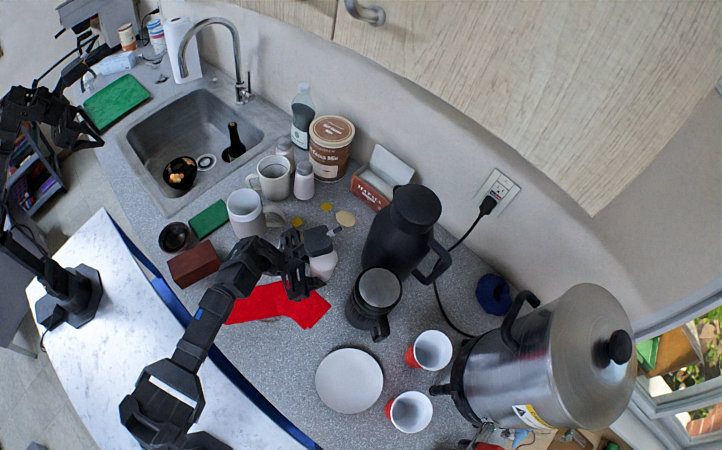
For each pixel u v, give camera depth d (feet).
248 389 3.639
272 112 3.091
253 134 3.088
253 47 2.720
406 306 2.256
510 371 1.151
